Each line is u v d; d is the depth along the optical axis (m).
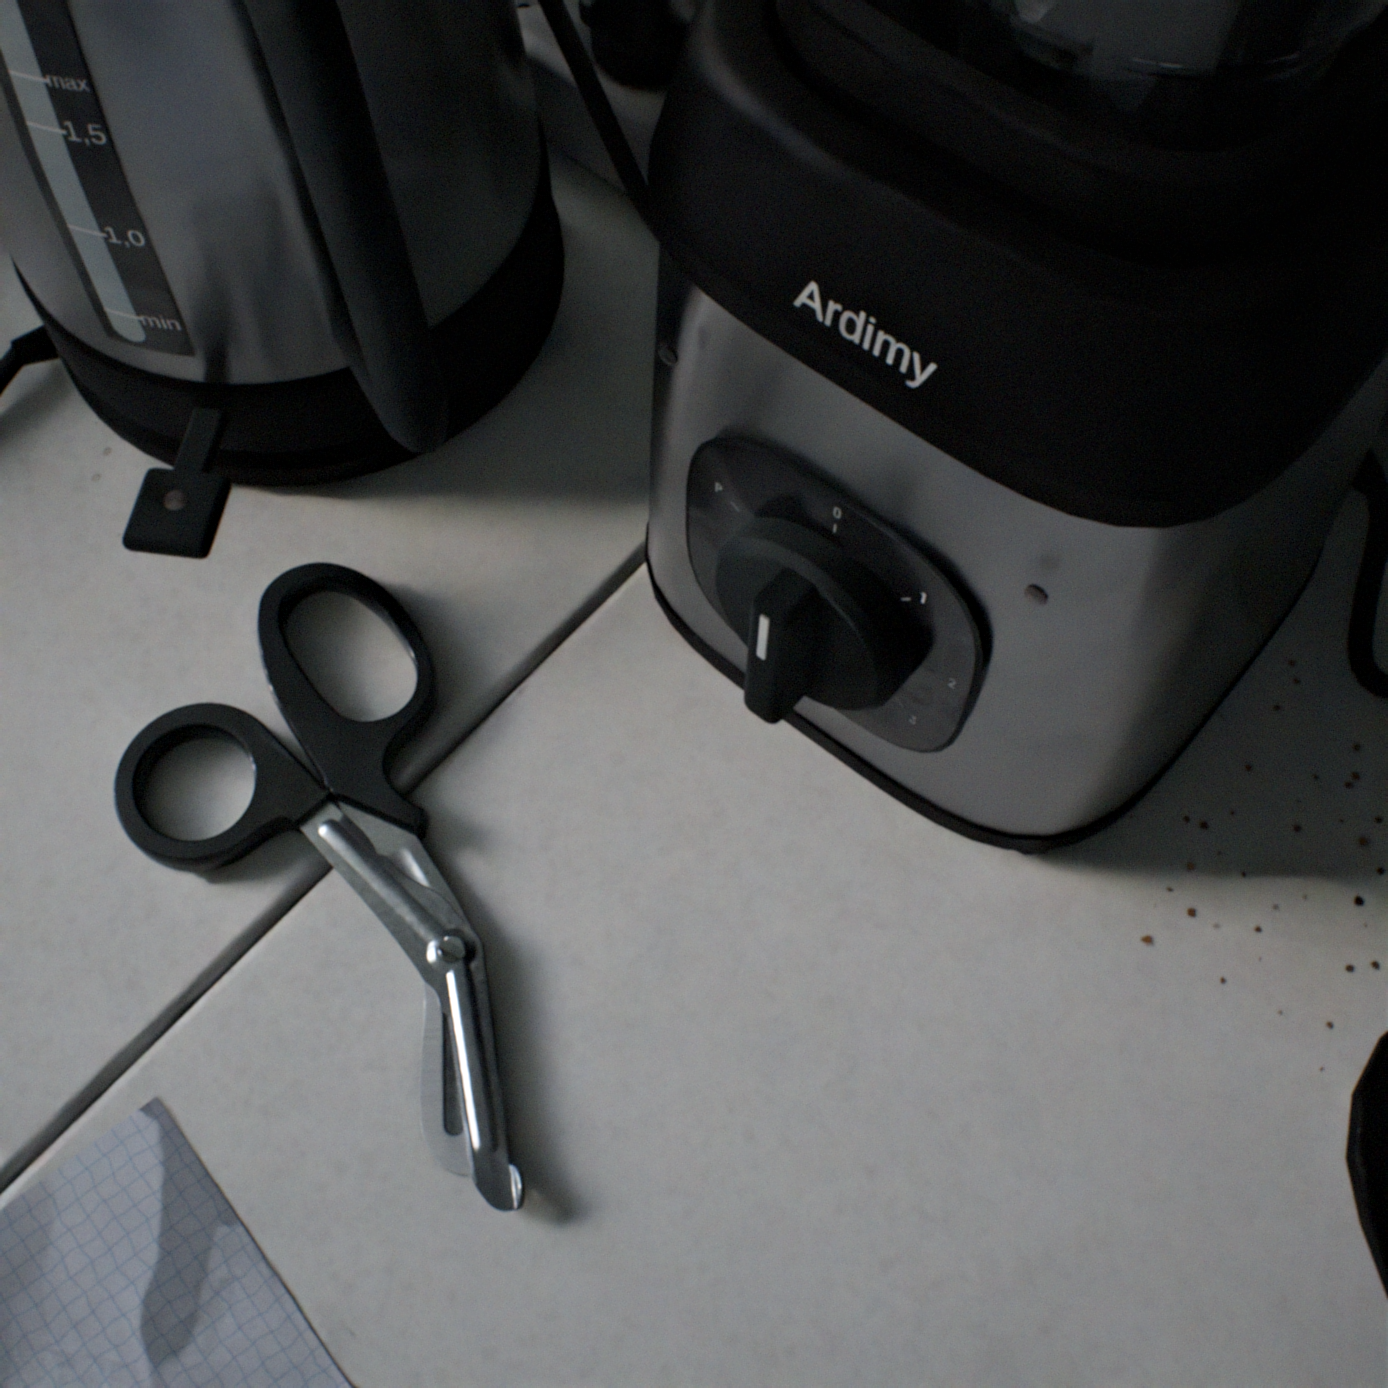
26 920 0.433
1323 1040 0.412
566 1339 0.384
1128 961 0.422
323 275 0.419
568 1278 0.390
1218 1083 0.407
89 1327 0.386
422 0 0.384
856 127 0.289
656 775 0.448
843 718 0.420
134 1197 0.400
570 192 0.543
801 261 0.303
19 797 0.449
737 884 0.433
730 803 0.444
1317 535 0.403
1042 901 0.429
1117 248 0.280
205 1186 0.400
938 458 0.317
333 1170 0.402
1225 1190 0.396
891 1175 0.399
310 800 0.436
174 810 0.446
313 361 0.444
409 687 0.461
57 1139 0.412
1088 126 0.266
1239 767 0.445
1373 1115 0.391
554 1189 0.399
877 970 0.422
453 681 0.462
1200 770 0.445
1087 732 0.372
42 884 0.437
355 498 0.490
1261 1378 0.377
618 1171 0.401
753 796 0.444
